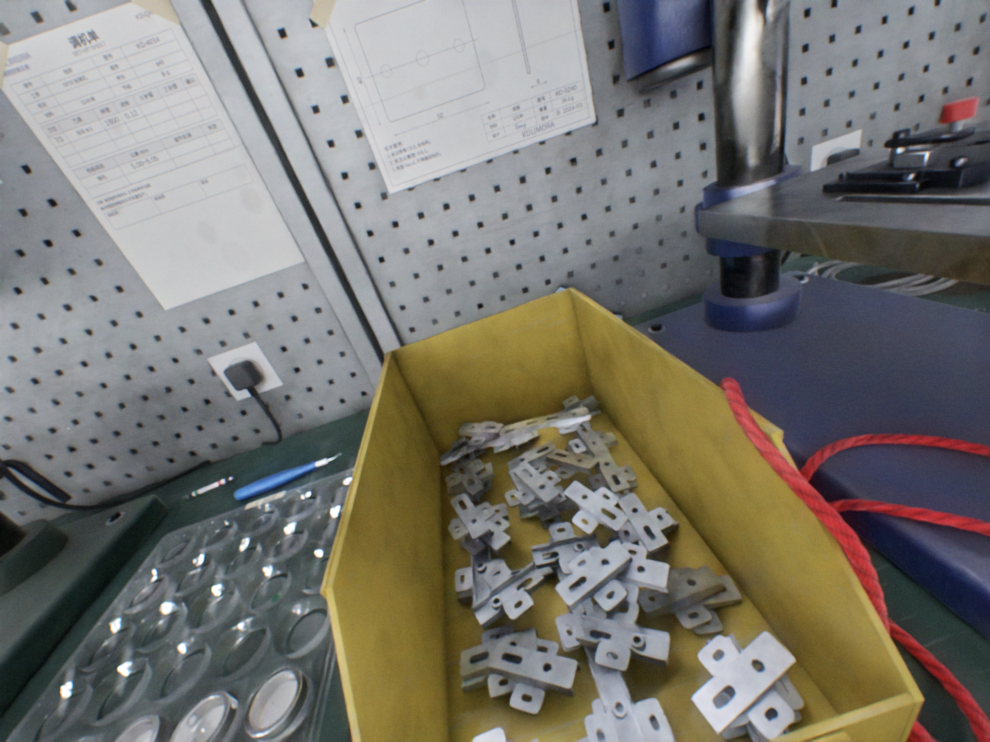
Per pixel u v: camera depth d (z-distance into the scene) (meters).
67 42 0.419
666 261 0.626
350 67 0.463
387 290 0.581
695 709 0.210
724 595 0.244
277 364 0.605
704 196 0.425
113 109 0.448
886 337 0.370
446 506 0.399
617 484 0.357
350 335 0.590
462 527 0.323
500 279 0.599
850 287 0.464
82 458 0.624
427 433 0.454
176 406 0.610
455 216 0.551
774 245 0.269
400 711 0.190
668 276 0.638
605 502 0.305
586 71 0.500
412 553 0.277
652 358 0.265
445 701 0.246
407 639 0.223
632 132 0.539
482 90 0.492
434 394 0.448
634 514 0.301
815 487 0.282
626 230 0.595
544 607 0.281
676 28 0.391
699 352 0.443
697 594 0.239
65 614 0.411
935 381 0.308
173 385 0.595
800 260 0.650
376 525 0.235
